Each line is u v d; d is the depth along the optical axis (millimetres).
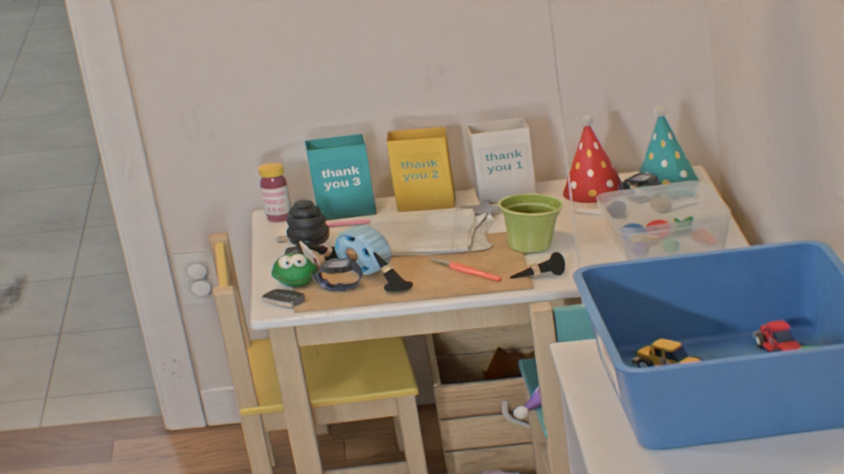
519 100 3445
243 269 3569
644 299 2407
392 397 3228
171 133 3435
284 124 3440
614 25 3390
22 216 4818
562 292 3053
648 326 2421
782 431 2194
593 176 3358
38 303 4317
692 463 2162
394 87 3420
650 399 2150
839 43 2479
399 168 3366
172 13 3332
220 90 3403
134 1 3318
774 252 2398
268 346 3421
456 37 3383
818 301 2407
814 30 2606
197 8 3331
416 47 3388
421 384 3694
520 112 3456
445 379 3624
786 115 2877
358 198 3386
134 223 3500
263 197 3398
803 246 2397
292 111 3430
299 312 3057
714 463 2158
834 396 2174
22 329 4196
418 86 3422
